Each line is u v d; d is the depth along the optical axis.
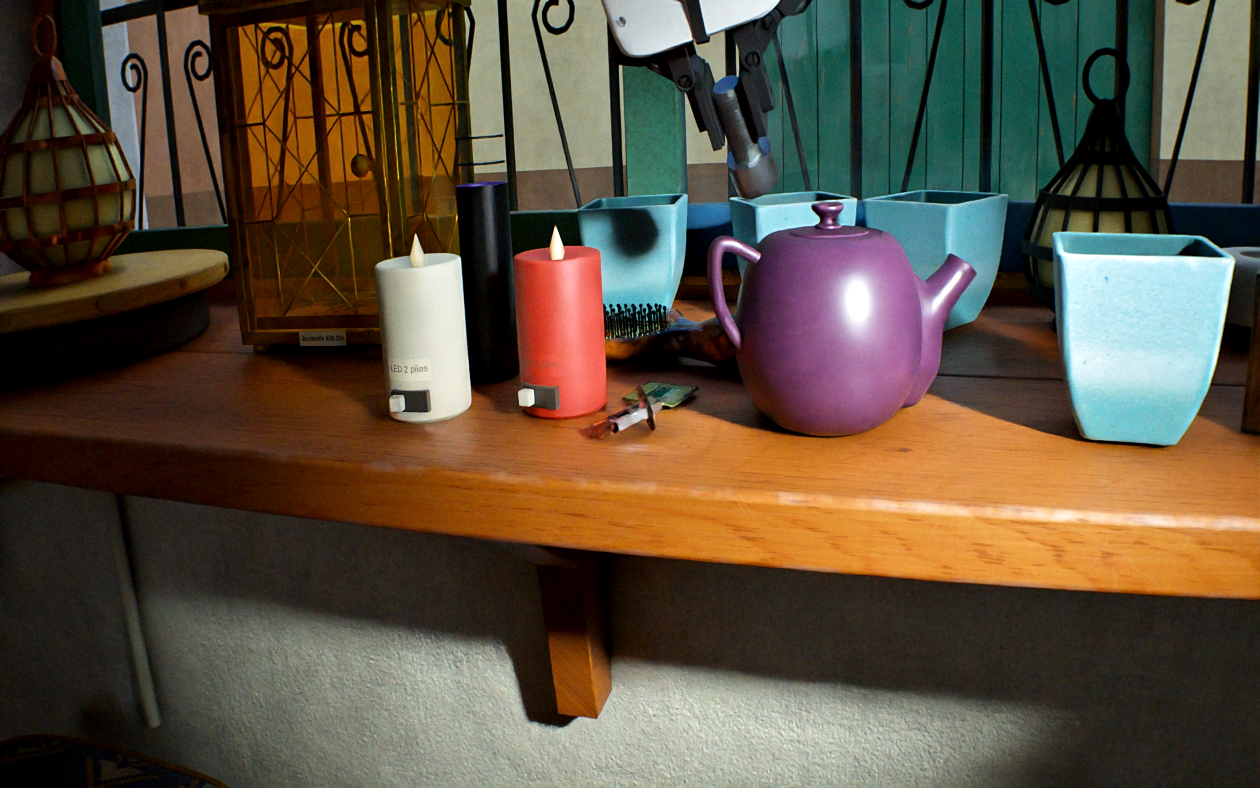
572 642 0.670
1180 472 0.415
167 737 0.929
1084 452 0.448
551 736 0.760
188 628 0.876
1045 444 0.463
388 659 0.798
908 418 0.515
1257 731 0.577
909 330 0.471
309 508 0.517
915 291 0.481
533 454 0.495
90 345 0.730
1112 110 0.628
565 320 0.534
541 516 0.469
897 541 0.413
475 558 0.743
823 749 0.683
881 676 0.655
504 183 0.616
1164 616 0.582
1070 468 0.430
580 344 0.540
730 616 0.683
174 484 0.549
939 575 0.410
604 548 0.462
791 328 0.466
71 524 0.904
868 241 0.470
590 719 0.743
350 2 0.668
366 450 0.516
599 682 0.692
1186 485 0.400
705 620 0.690
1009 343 0.656
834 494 0.422
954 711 0.644
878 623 0.647
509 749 0.778
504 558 0.734
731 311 0.808
